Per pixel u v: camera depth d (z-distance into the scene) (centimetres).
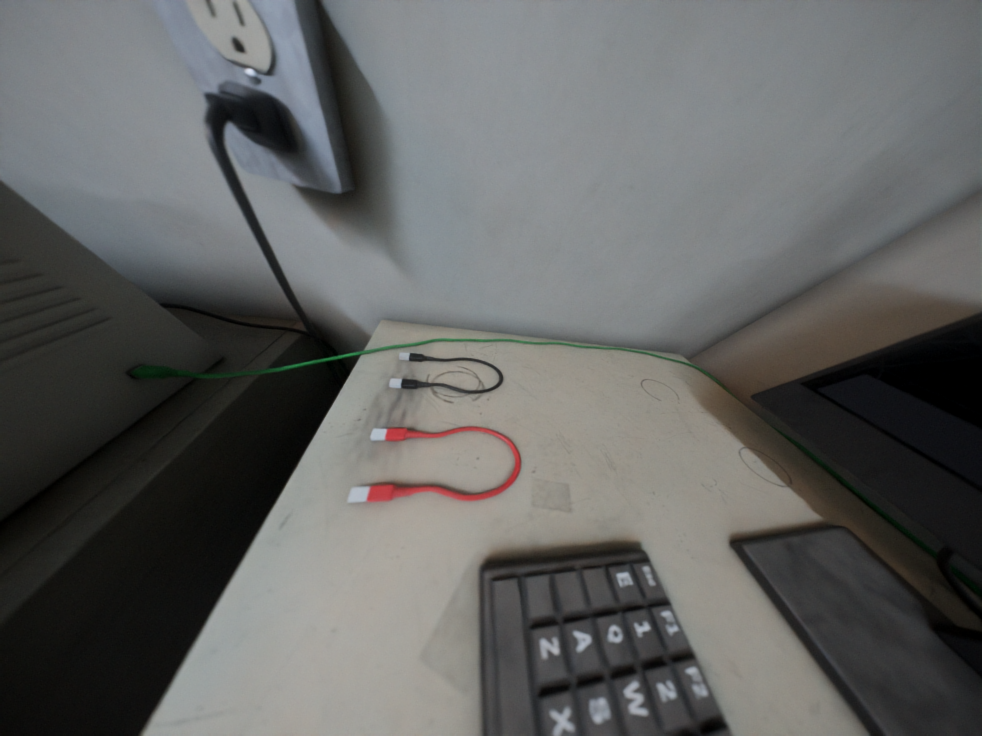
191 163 18.8
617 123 18.5
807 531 20.9
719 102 17.9
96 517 14.4
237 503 24.1
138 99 15.8
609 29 14.8
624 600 13.5
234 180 12.8
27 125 16.5
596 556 15.3
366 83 15.9
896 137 20.6
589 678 11.1
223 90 12.1
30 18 13.1
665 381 38.5
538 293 33.0
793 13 14.8
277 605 11.6
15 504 13.5
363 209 22.4
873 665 14.1
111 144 17.6
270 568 12.5
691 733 10.5
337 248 25.5
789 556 18.4
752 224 26.5
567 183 21.8
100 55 14.3
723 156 20.9
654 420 29.8
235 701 9.5
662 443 26.8
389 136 18.3
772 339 39.8
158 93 15.7
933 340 15.4
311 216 22.6
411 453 19.3
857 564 19.1
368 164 19.6
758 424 34.4
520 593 13.0
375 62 15.2
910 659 14.8
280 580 12.3
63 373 14.7
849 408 18.2
